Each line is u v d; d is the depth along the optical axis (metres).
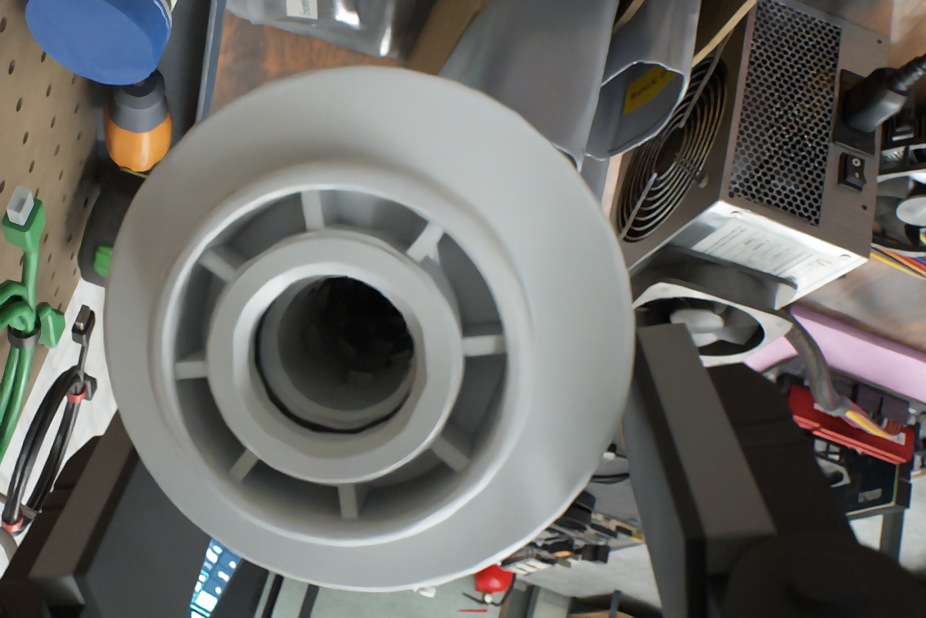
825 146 0.497
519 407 0.080
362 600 3.706
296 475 0.088
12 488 0.455
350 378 0.113
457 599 3.722
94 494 0.102
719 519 0.072
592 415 0.088
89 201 0.557
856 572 0.061
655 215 0.564
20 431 0.714
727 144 0.476
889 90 0.455
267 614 3.595
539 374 0.089
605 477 1.299
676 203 0.532
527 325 0.079
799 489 0.077
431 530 0.095
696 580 0.073
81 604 0.093
